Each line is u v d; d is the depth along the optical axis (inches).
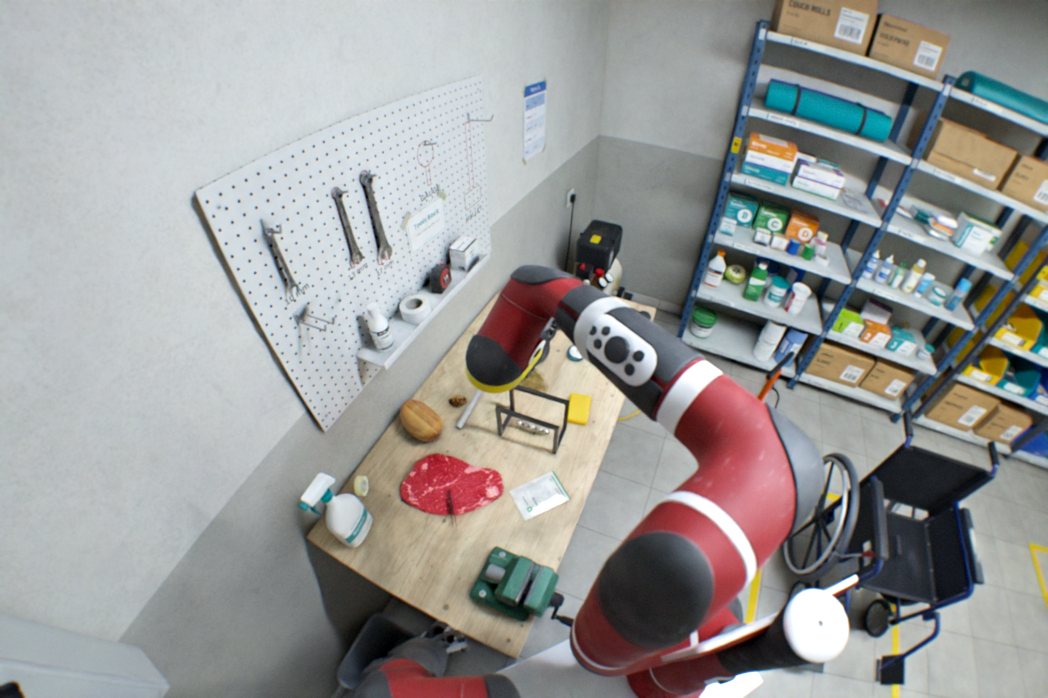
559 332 58.81
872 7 43.40
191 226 19.40
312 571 38.92
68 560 14.87
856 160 70.27
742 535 10.77
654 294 116.81
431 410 45.39
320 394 33.78
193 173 18.38
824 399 95.20
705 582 9.99
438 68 34.94
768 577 64.74
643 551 11.23
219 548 26.38
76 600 15.24
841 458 59.59
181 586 22.96
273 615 33.64
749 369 102.52
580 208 96.40
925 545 48.18
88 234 13.90
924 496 49.84
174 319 19.98
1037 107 38.31
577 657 19.96
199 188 19.07
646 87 80.04
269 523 31.63
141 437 19.13
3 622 10.87
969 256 57.42
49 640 12.61
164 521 21.32
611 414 48.82
